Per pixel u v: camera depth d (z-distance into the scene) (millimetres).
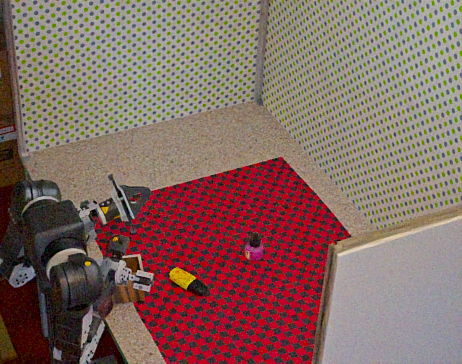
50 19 2813
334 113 2900
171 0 2965
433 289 1363
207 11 3050
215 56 3170
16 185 2290
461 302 1418
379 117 2675
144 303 2550
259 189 2962
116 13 2903
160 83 3131
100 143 3110
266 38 3194
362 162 2819
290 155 3112
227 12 3088
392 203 2722
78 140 3114
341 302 1279
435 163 2483
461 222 1298
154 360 2396
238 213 2865
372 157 2761
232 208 2882
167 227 2798
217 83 3241
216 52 3162
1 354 3449
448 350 1482
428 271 1331
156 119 3211
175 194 2921
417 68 2453
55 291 2080
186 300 2566
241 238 2776
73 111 3039
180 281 2589
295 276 2662
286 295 2601
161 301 2556
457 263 1352
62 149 3074
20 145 2998
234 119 3259
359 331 1339
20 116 2938
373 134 2725
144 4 2929
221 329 2490
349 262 1236
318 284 2640
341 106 2851
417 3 2387
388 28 2529
